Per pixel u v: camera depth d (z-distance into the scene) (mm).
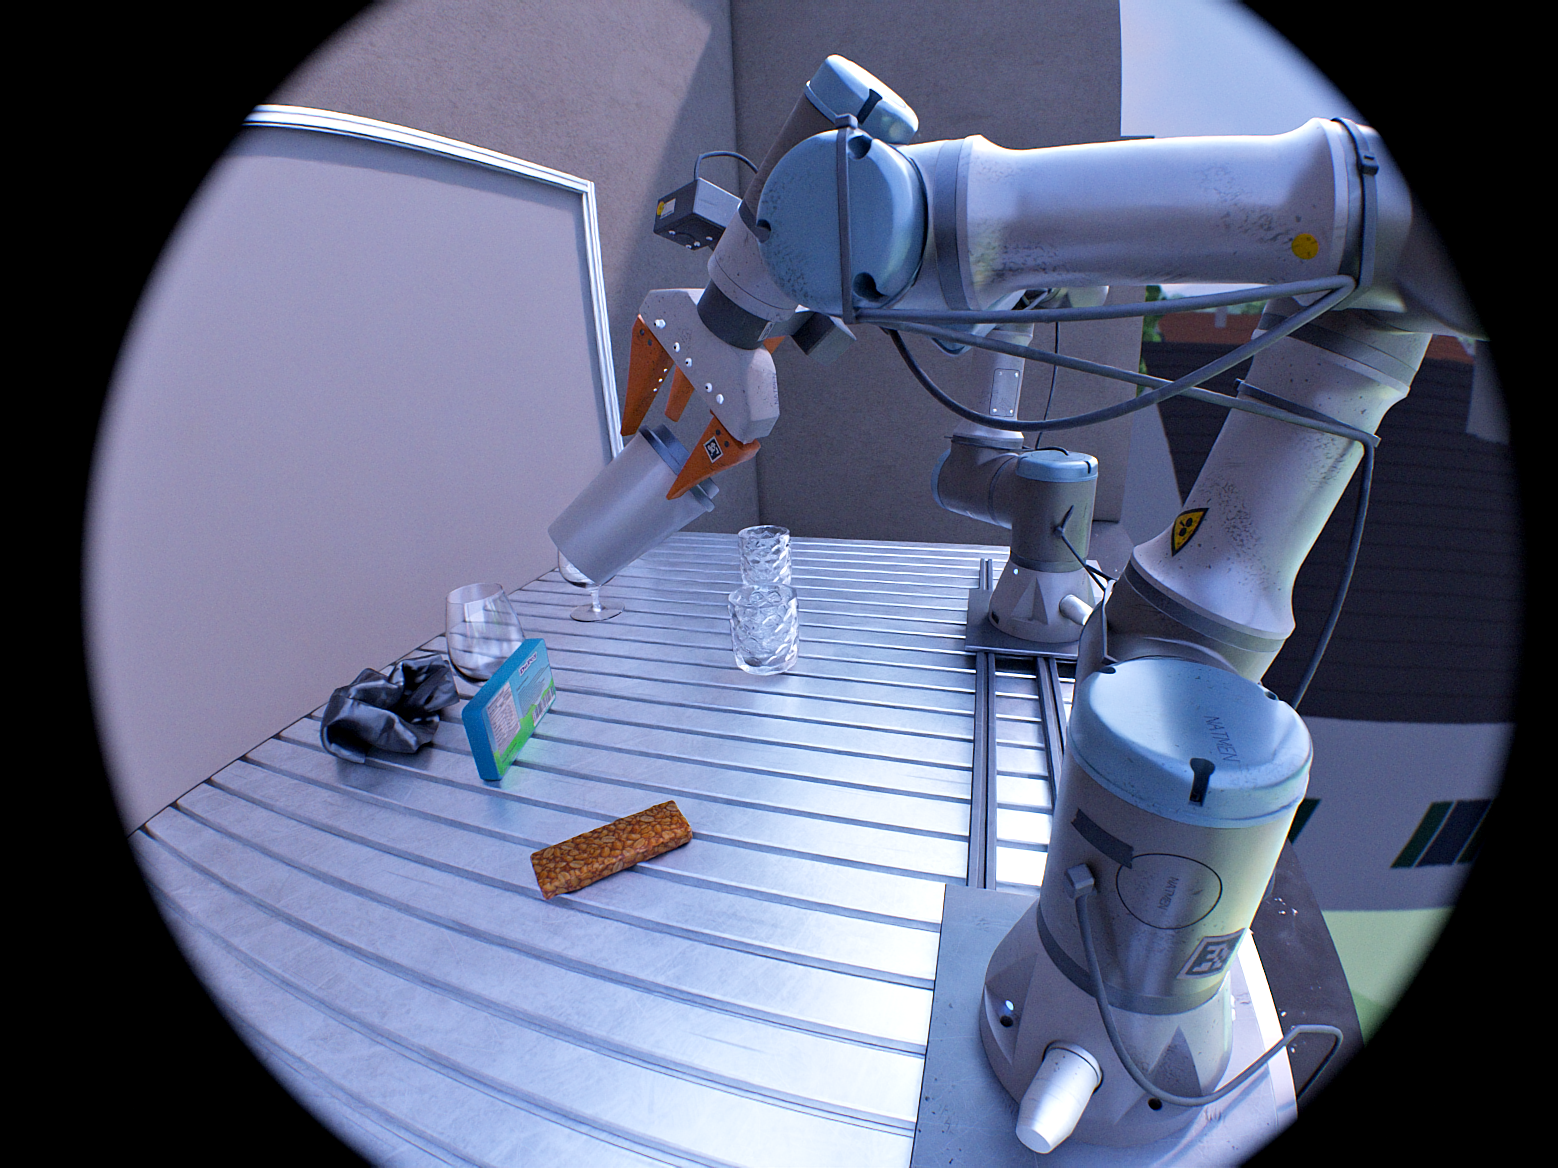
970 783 543
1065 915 255
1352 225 158
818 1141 286
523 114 1078
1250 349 183
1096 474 690
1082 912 233
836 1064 325
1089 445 2014
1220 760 201
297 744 631
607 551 522
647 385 480
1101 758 224
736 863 469
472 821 514
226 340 549
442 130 914
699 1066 326
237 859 457
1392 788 9255
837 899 434
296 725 652
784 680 720
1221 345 12008
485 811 526
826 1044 336
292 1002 342
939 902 427
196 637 546
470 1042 333
